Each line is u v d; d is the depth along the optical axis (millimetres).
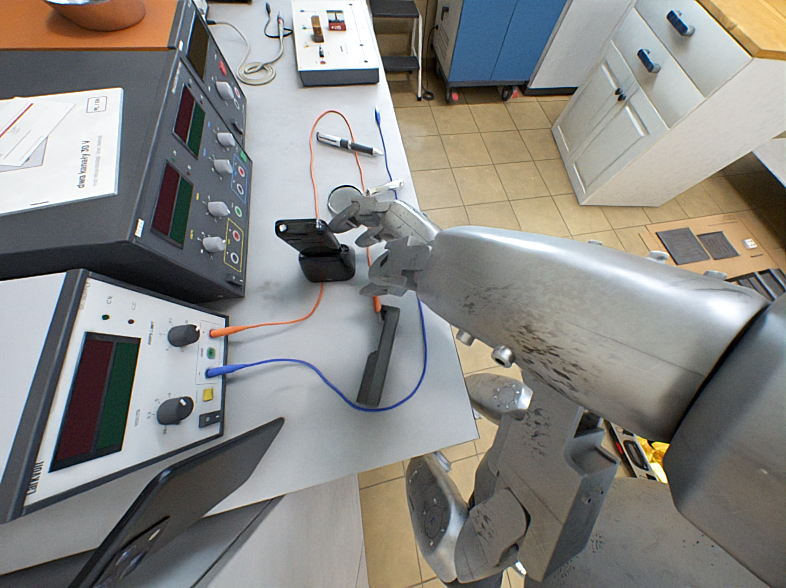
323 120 471
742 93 898
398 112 1672
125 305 187
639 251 1412
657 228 1487
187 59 303
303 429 279
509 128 1719
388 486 890
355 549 656
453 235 76
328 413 287
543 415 67
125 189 194
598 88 1356
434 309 82
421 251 97
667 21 1020
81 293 160
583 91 1466
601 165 1345
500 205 1444
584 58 1663
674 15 967
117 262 201
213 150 304
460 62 1456
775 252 1504
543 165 1609
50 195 184
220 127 328
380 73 544
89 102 222
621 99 1203
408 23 1610
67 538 229
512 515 69
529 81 1644
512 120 1759
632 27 1165
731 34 834
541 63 1641
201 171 275
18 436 127
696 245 1452
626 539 156
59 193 185
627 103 1199
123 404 173
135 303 195
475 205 1426
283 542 315
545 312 51
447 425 294
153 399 196
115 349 174
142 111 227
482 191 1472
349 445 277
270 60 513
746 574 111
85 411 151
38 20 277
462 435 291
